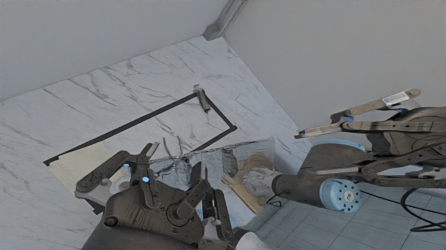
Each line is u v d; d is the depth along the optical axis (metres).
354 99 0.402
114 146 0.396
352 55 0.351
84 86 0.397
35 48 0.277
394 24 0.287
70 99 0.384
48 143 0.359
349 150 0.320
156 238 0.070
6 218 0.321
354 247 0.987
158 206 0.100
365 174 0.156
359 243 0.993
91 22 0.285
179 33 0.447
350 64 0.363
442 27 0.257
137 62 0.443
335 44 0.358
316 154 0.351
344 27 0.331
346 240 1.044
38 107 0.364
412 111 0.145
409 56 0.299
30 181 0.340
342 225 1.145
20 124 0.350
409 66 0.307
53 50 0.298
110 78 0.417
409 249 0.853
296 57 0.428
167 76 0.462
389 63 0.322
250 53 0.509
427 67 0.293
